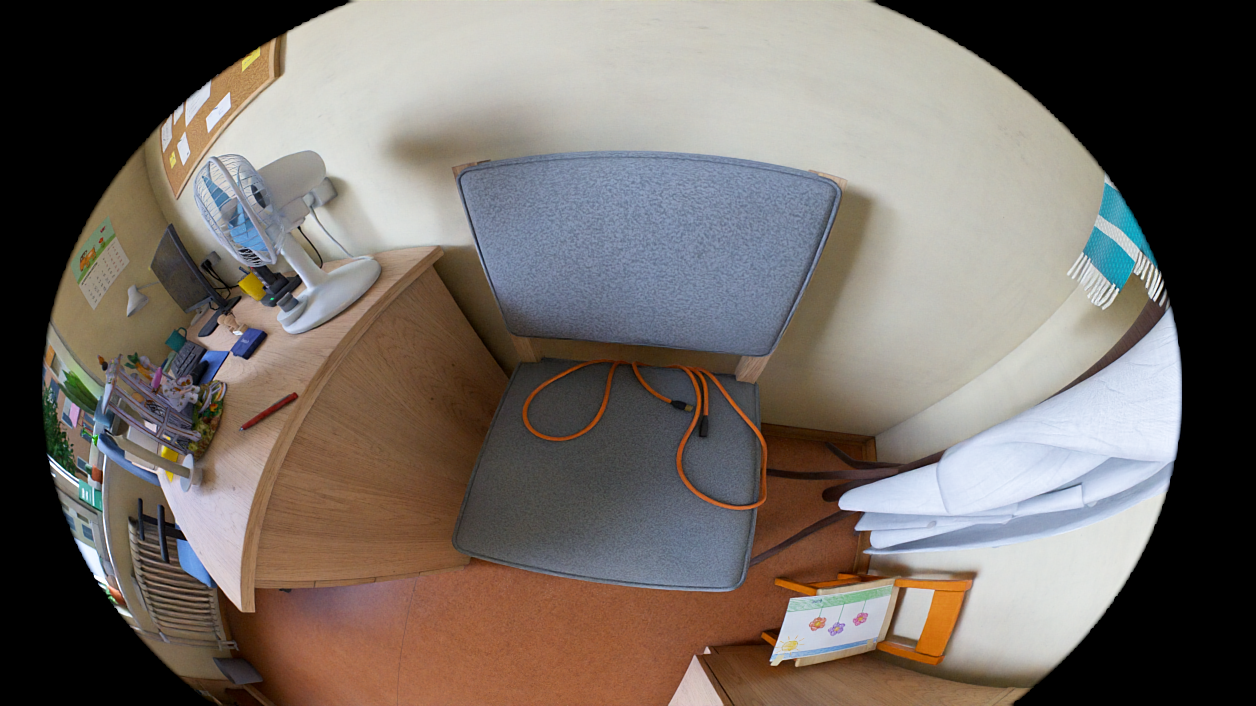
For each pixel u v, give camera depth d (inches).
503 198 11.41
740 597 27.25
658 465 19.03
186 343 16.53
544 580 29.82
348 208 14.80
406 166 11.80
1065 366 7.09
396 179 12.76
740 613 25.95
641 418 20.95
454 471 27.04
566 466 19.40
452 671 20.63
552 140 10.55
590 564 15.63
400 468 19.78
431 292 19.41
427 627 24.85
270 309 16.33
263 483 8.51
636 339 19.43
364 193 13.58
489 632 25.27
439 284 19.91
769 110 6.81
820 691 8.81
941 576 13.97
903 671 7.10
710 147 9.83
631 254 13.70
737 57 3.99
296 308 12.92
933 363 19.33
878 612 15.72
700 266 13.79
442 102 7.39
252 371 12.23
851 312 17.79
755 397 21.78
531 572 30.41
